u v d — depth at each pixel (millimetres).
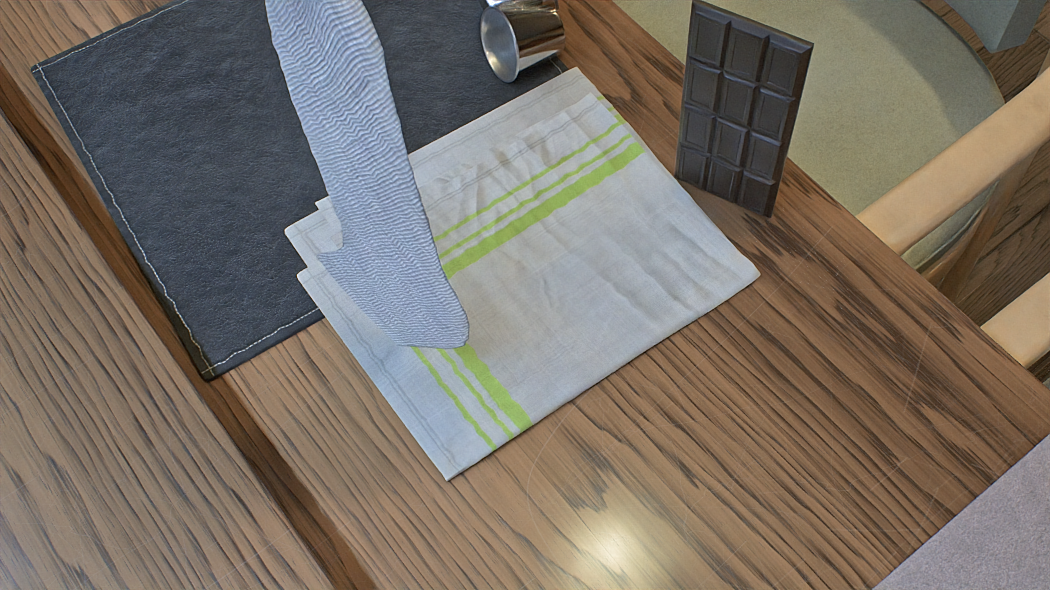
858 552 651
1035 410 692
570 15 861
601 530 661
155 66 839
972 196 891
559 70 829
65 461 641
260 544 615
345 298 734
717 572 647
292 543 614
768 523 661
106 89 829
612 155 785
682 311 723
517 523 664
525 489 674
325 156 551
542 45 799
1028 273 1615
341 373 715
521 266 745
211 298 739
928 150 1173
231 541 616
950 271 1473
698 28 645
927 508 663
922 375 706
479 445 680
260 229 765
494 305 731
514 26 785
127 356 673
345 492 675
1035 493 660
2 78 841
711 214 768
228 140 803
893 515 661
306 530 664
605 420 695
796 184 779
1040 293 832
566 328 722
